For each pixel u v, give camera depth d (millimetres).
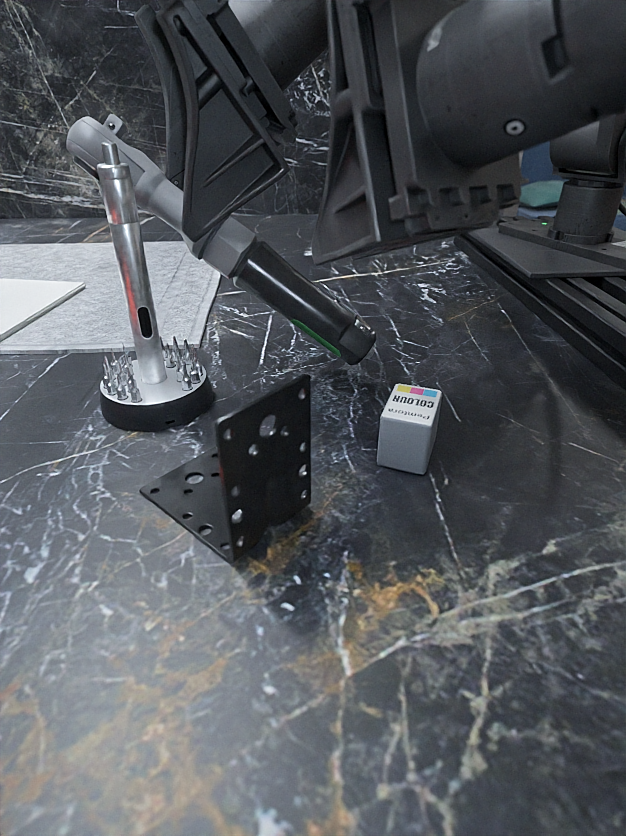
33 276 658
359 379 434
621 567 264
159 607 244
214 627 235
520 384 426
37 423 379
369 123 218
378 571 262
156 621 238
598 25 150
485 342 496
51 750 193
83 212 964
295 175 954
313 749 192
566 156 549
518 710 204
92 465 336
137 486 318
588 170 552
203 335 512
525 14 164
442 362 460
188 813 176
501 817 175
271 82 304
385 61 199
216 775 185
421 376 438
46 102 869
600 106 170
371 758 190
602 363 441
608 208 564
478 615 240
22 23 812
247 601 247
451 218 225
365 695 209
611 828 172
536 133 188
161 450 350
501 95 180
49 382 431
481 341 498
